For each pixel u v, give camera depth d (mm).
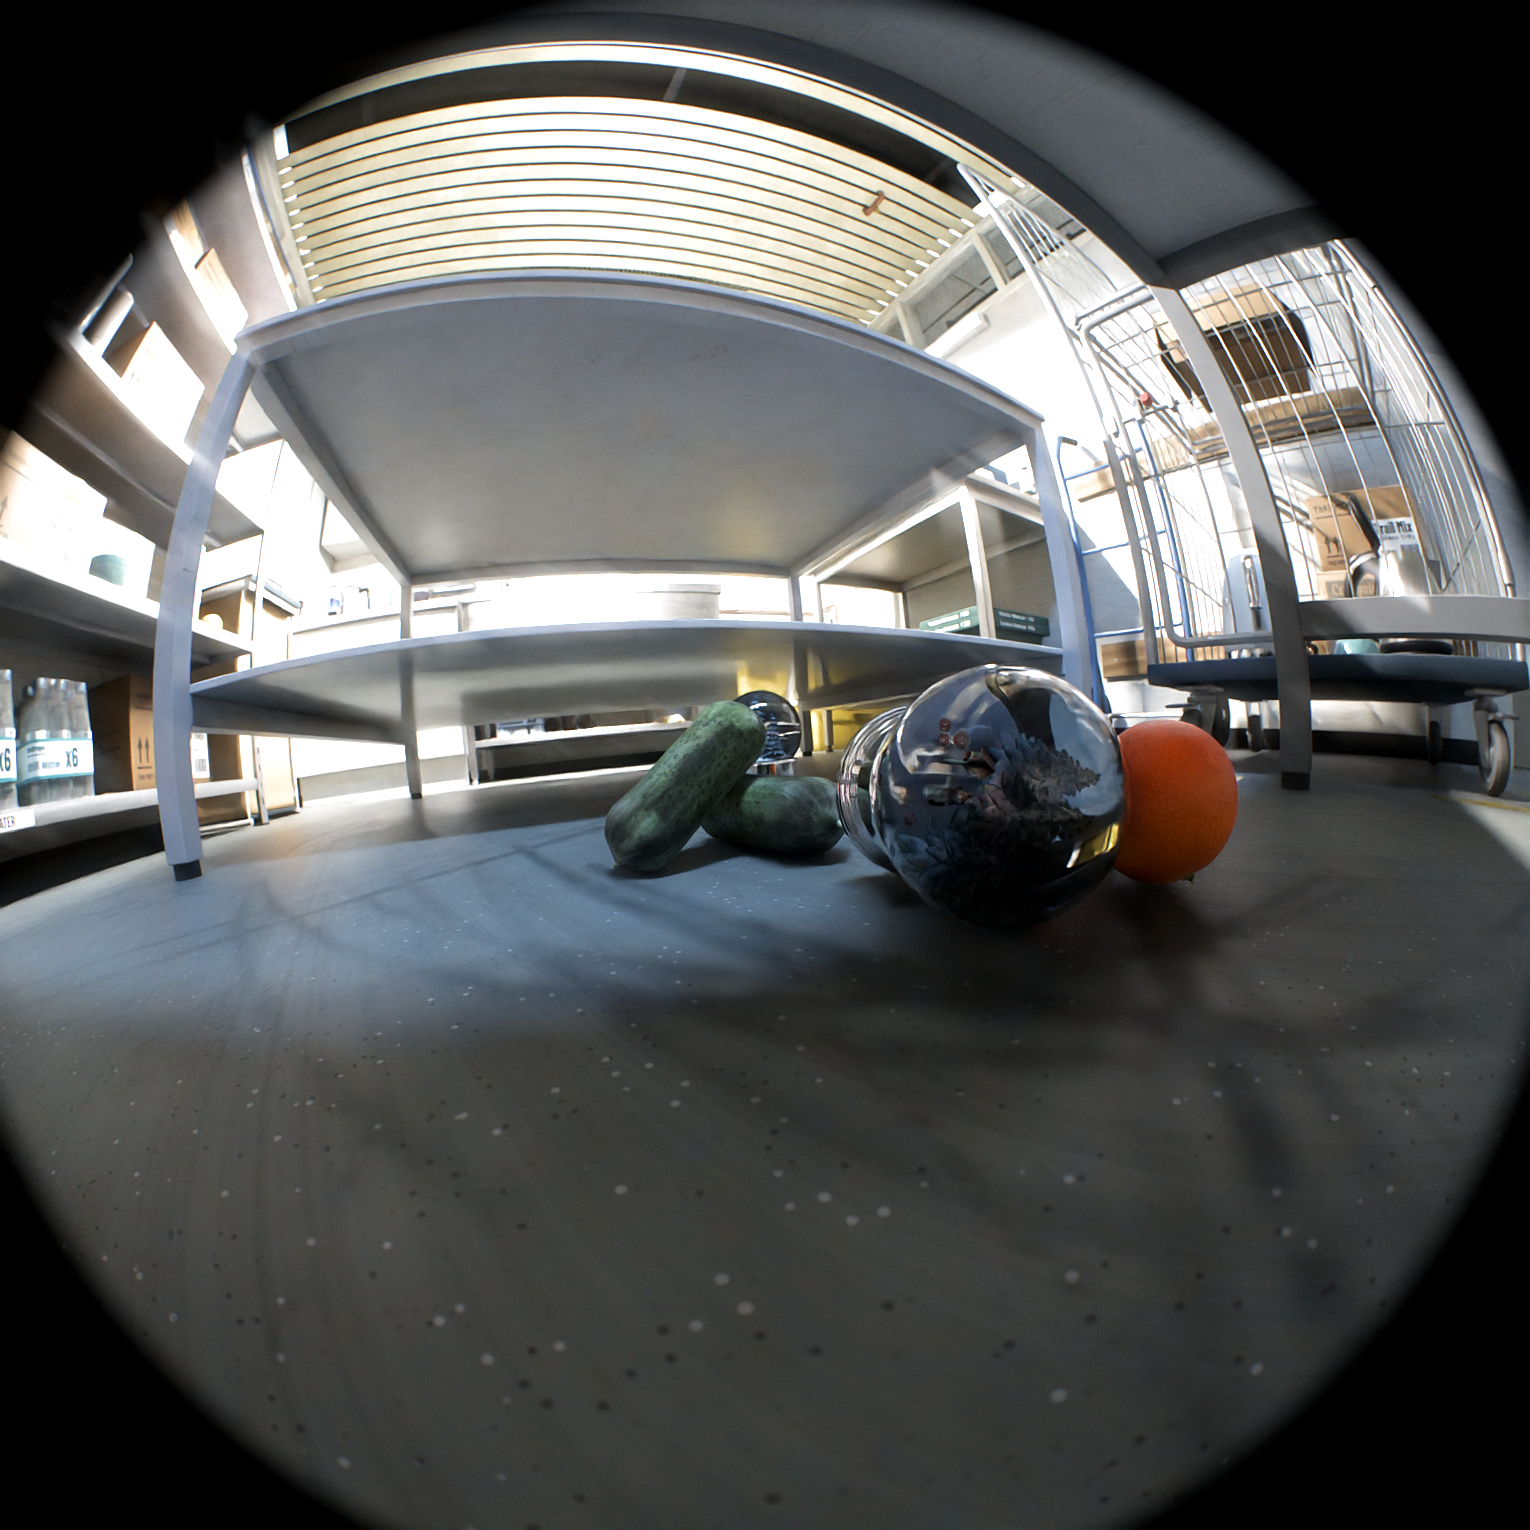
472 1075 104
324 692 543
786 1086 102
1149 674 629
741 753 328
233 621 927
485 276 347
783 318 526
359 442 602
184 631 299
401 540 1067
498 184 718
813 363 662
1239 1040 74
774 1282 51
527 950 190
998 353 1408
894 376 648
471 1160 74
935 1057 105
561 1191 70
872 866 284
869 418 841
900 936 181
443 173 528
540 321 472
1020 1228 52
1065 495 1230
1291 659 326
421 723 1167
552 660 656
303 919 220
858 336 577
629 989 155
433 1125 83
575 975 166
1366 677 281
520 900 262
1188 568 1049
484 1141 81
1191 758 149
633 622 542
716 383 713
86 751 316
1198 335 259
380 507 865
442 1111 88
